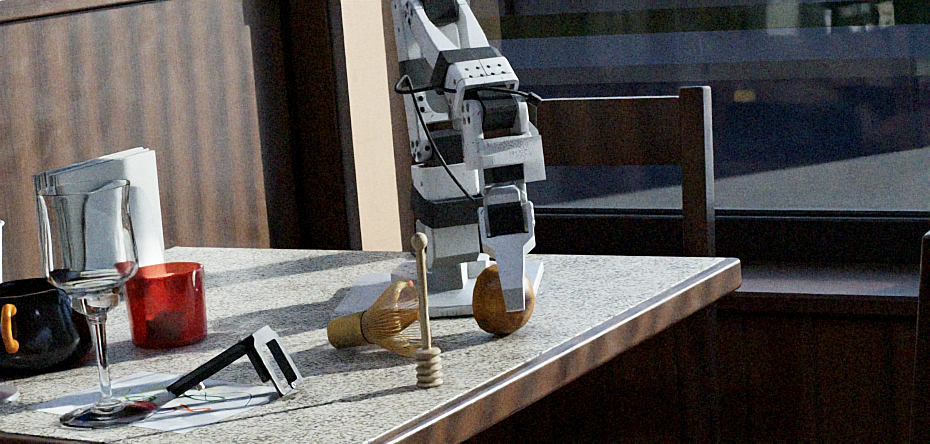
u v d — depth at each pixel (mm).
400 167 2763
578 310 1663
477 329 1625
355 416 1379
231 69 2561
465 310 1679
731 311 2382
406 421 1354
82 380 1563
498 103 1595
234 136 2568
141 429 1392
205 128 2516
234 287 1910
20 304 1590
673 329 2455
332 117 2683
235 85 2568
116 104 2369
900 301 2256
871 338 2309
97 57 2338
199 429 1379
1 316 1568
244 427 1375
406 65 1698
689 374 2210
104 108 2350
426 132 1680
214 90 2531
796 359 2367
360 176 2679
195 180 2500
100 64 2343
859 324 2314
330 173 2700
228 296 1866
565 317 1640
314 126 2702
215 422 1395
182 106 2476
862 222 2465
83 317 1628
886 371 2307
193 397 1474
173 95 2461
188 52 2485
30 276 2243
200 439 1352
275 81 2642
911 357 2285
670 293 1706
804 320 2353
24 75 2231
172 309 1826
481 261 1794
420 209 1716
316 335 1658
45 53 2260
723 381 2426
